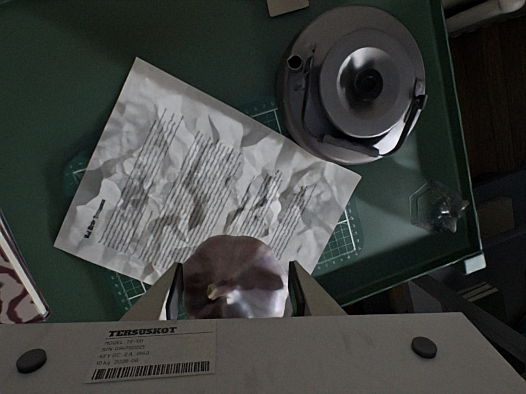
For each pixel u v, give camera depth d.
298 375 0.079
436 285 0.734
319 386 0.076
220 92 0.357
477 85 1.328
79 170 0.343
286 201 0.387
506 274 0.899
